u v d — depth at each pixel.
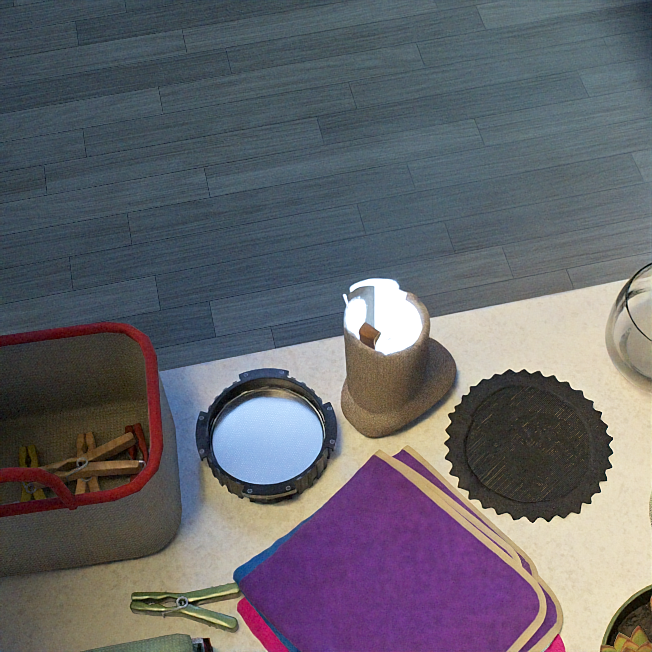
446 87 2.023
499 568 0.717
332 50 2.080
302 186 1.907
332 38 2.097
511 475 0.775
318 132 1.972
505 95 2.009
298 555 0.724
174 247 1.844
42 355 0.739
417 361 0.718
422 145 1.950
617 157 1.926
